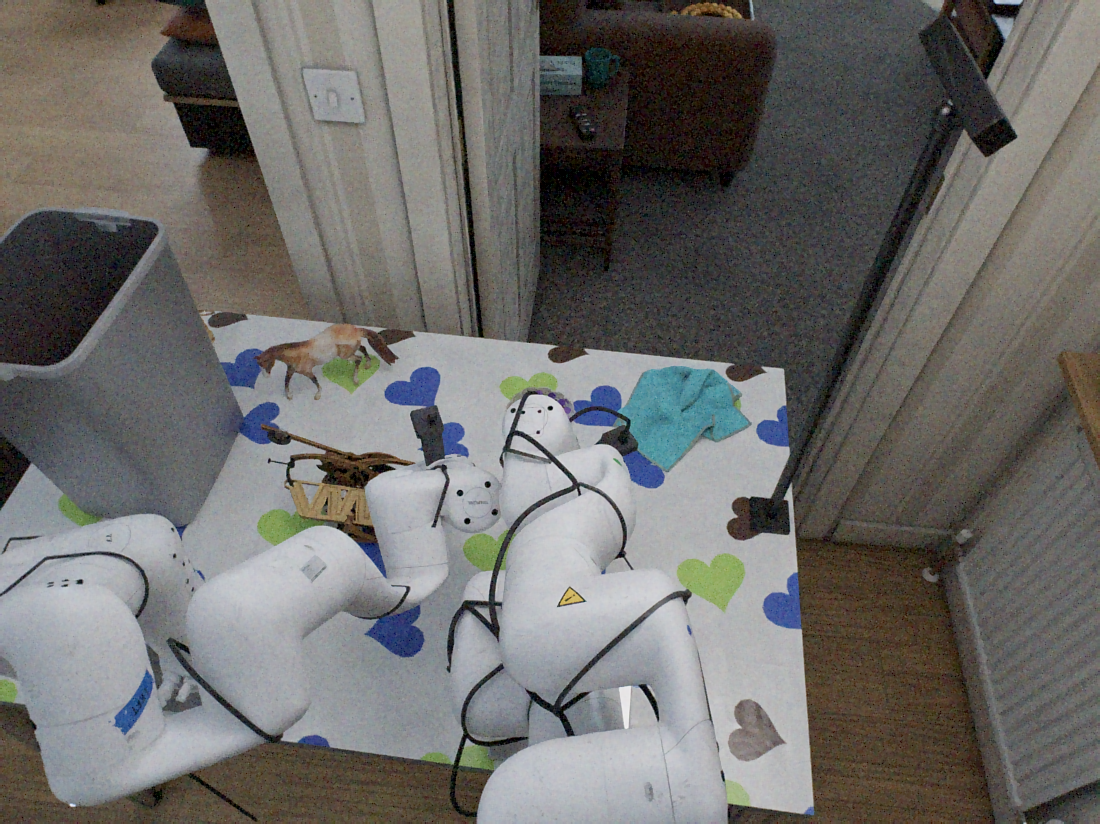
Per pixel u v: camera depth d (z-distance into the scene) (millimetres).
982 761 1772
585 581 589
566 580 595
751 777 1005
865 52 3745
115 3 3966
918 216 2982
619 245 2859
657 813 504
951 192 1321
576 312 2644
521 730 702
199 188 3039
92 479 1102
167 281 1059
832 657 1920
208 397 1203
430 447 1018
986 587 1755
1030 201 1254
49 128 3278
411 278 1531
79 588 582
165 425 1098
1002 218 1268
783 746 1028
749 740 1032
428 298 1550
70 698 563
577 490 735
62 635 558
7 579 727
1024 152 1174
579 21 2626
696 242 2874
